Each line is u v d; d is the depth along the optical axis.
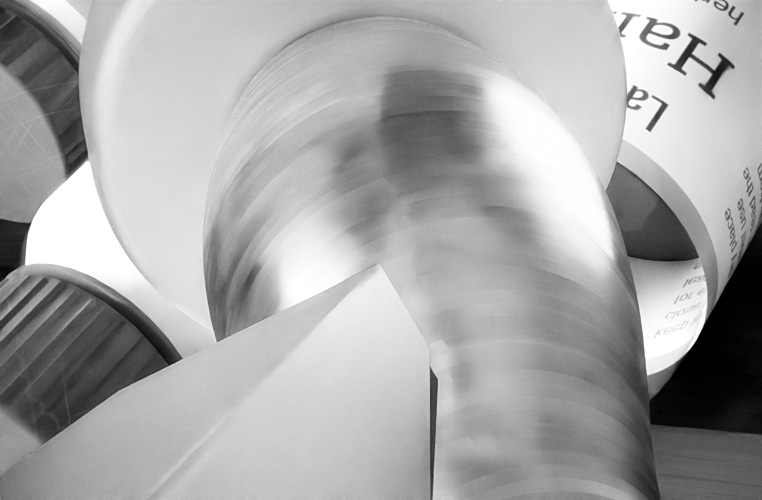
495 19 0.130
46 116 0.399
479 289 0.095
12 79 0.395
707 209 0.252
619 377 0.095
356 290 0.071
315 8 0.127
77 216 0.303
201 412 0.053
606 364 0.095
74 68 0.410
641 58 0.262
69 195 0.307
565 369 0.092
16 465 0.069
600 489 0.085
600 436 0.089
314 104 0.111
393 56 0.114
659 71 0.260
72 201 0.305
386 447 0.063
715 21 0.271
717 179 0.255
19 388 0.274
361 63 0.114
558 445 0.087
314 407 0.057
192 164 0.133
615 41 0.135
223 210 0.112
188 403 0.058
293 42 0.127
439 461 0.087
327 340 0.063
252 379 0.055
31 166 0.415
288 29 0.127
